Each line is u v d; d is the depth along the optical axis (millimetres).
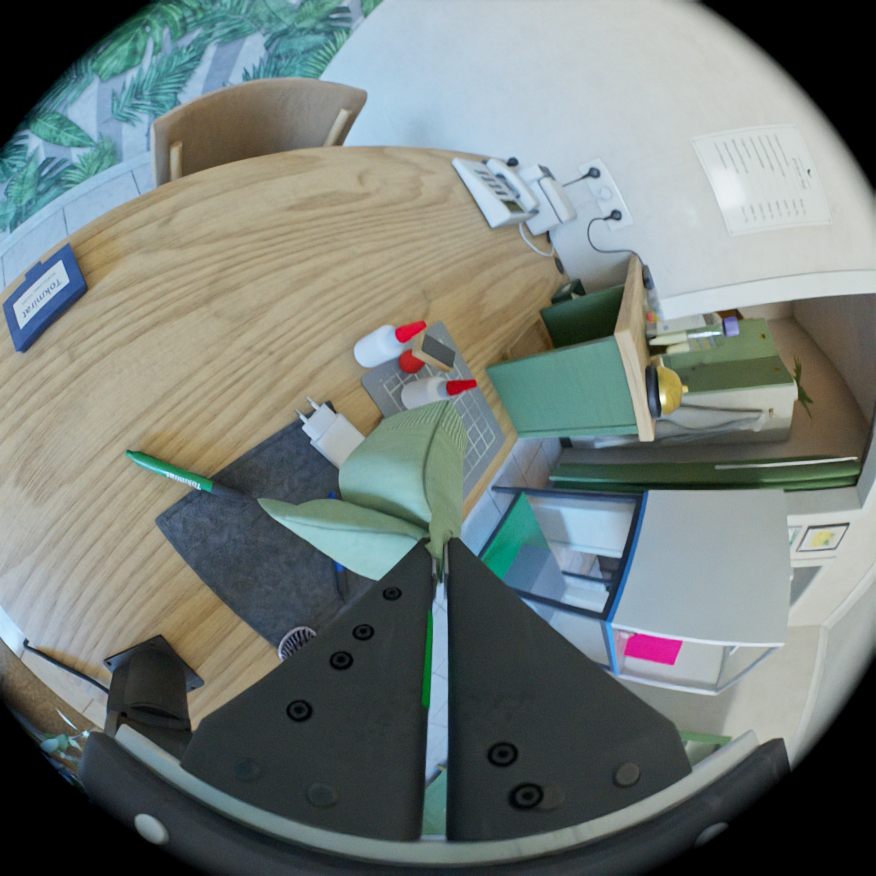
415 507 99
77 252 125
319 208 314
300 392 299
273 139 335
